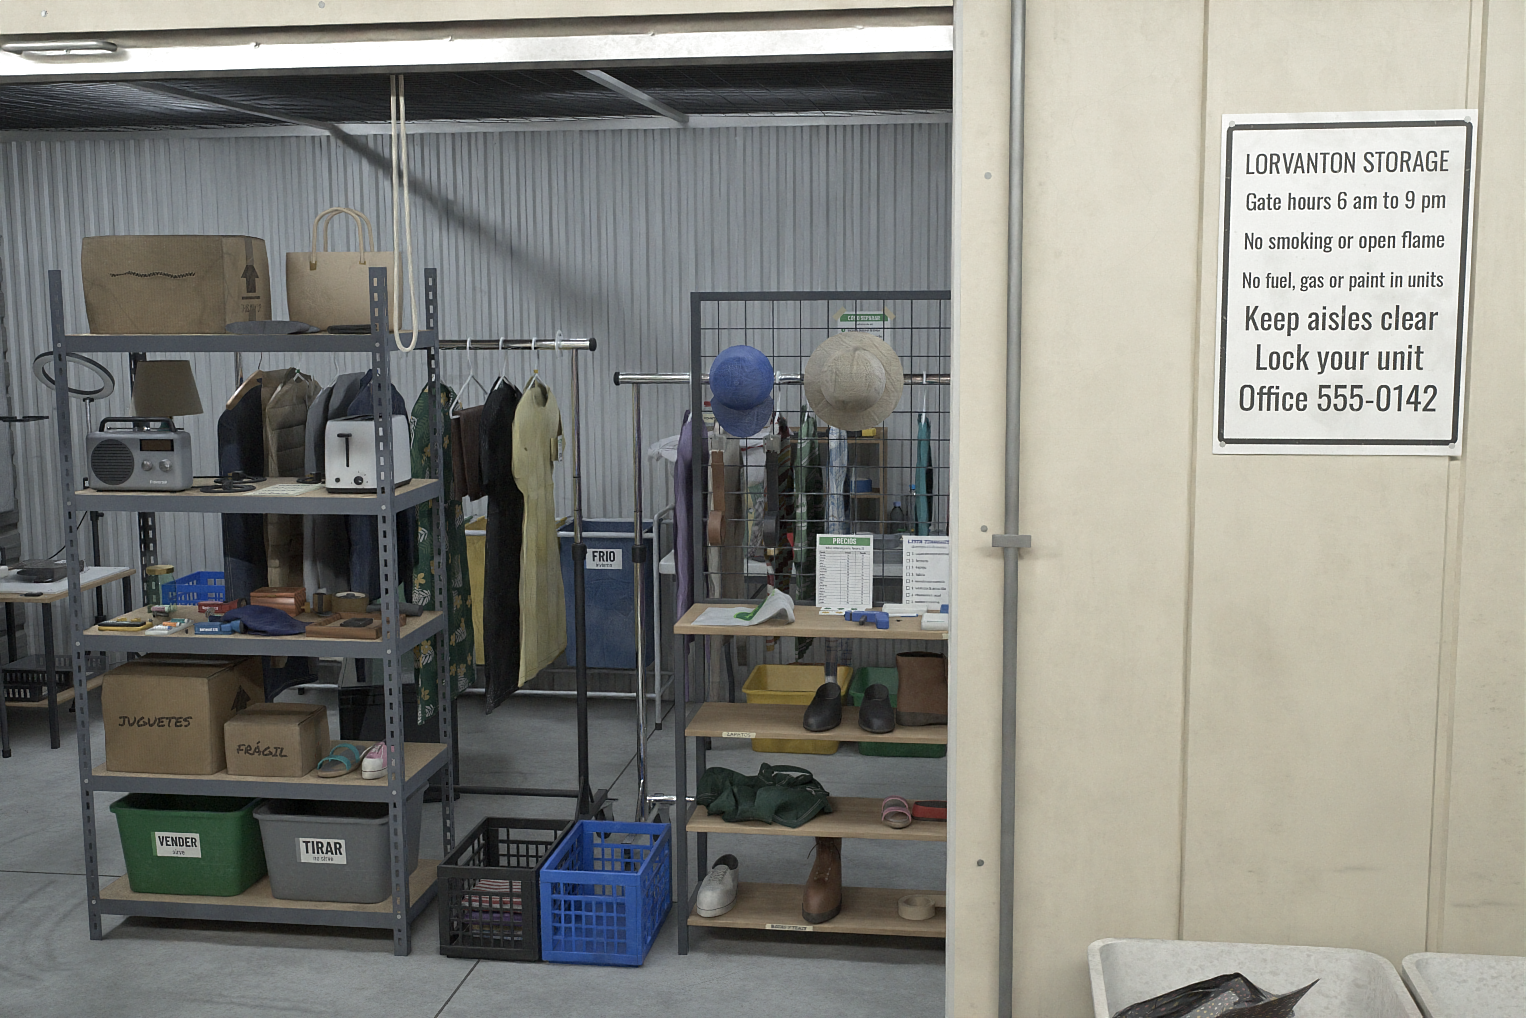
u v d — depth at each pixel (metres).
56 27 2.255
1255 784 2.161
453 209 7.003
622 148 6.868
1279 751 2.151
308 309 4.555
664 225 6.897
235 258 4.422
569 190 6.936
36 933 4.653
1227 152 2.060
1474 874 2.136
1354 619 2.115
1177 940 2.162
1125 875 2.200
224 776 4.516
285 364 7.198
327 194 7.071
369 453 4.370
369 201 7.055
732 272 6.885
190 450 4.479
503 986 4.281
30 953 4.514
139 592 7.436
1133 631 2.156
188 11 2.226
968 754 2.208
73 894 4.948
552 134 6.915
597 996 4.217
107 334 4.425
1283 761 2.152
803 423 4.801
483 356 7.072
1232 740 2.157
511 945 4.421
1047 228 2.104
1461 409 2.061
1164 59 2.057
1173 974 2.151
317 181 7.083
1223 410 2.102
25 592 6.506
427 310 4.663
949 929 2.244
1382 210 2.043
